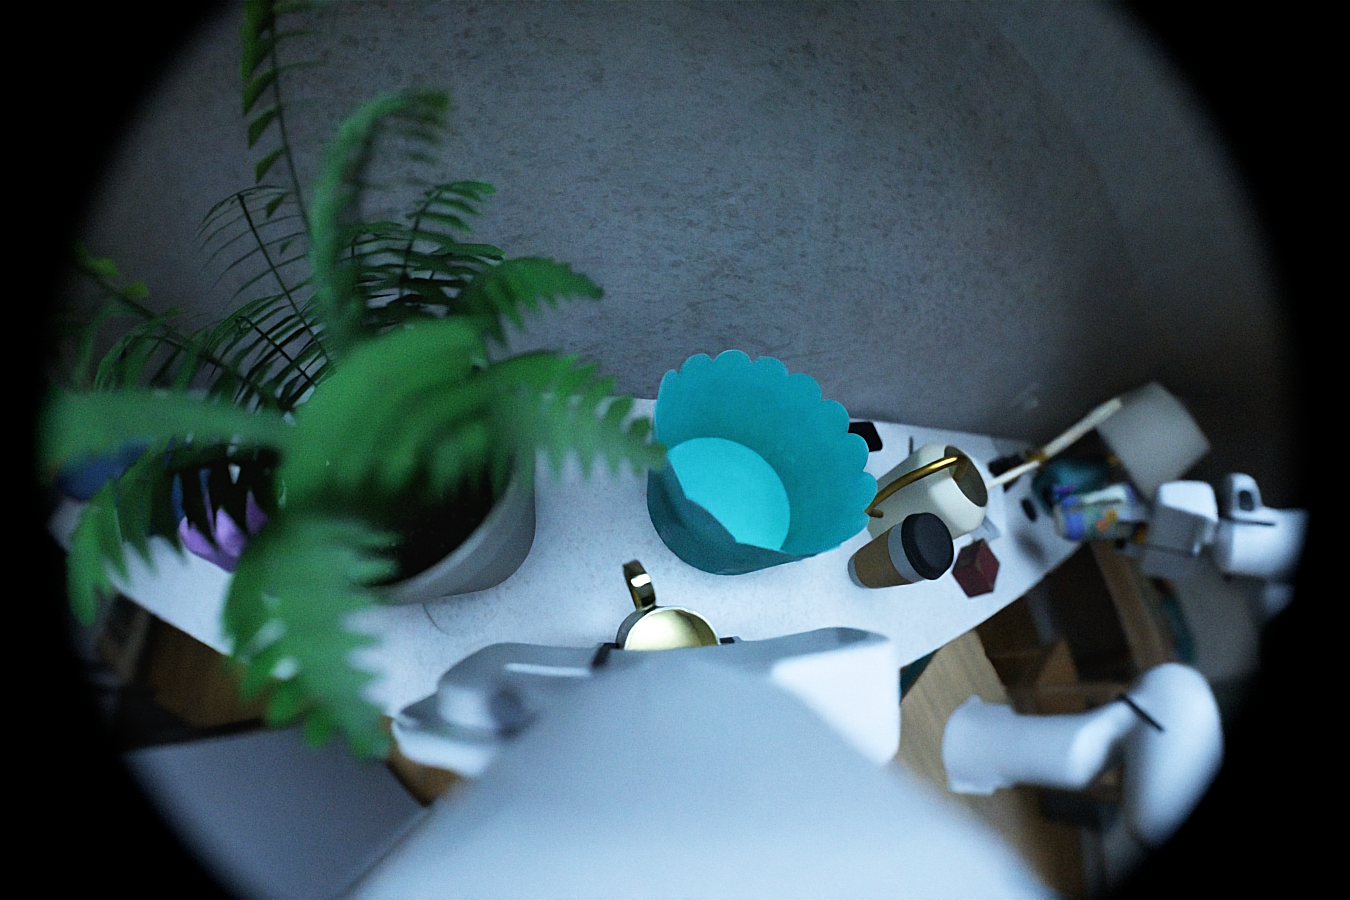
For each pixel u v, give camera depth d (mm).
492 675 87
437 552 129
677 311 300
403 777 380
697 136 164
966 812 187
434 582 106
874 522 312
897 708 72
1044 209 154
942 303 281
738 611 248
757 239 237
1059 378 394
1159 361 295
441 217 88
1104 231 141
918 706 319
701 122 155
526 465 82
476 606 206
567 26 92
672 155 175
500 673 91
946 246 220
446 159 148
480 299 99
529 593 224
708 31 101
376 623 170
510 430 85
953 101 109
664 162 180
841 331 326
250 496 121
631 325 310
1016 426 562
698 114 150
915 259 239
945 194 177
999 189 156
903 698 331
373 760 332
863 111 135
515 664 103
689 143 168
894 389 419
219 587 114
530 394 92
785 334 330
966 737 250
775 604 257
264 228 123
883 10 71
